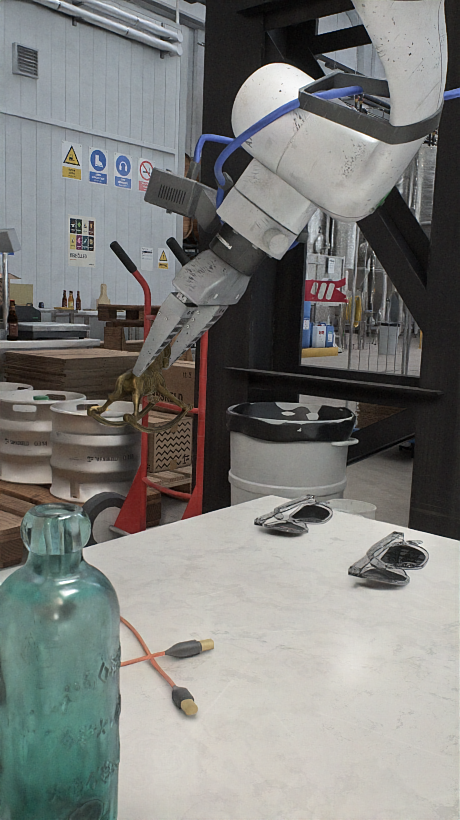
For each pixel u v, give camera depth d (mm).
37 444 3254
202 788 418
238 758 446
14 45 8017
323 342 13861
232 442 2409
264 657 573
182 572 745
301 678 544
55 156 8637
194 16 16398
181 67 9936
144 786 417
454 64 2180
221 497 2933
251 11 2604
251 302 2751
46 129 8501
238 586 714
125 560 773
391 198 2677
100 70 8961
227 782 424
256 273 2956
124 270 9639
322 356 13753
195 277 665
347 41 2752
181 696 494
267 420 2261
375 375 2804
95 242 9225
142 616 639
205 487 2984
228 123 2740
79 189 8949
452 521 2316
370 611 667
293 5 2527
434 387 2313
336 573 757
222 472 2918
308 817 397
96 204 9167
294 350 3033
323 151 571
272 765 440
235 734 471
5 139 8130
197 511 2550
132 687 522
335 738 470
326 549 830
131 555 788
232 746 458
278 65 582
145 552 799
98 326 9432
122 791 413
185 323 701
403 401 2398
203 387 2486
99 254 9300
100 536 2756
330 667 562
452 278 2244
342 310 15514
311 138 572
